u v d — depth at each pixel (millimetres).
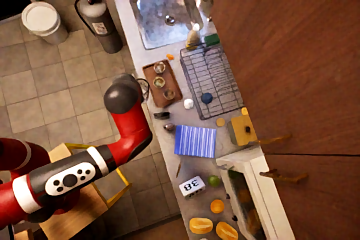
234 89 1279
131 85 566
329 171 393
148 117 2108
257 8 450
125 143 560
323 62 333
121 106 532
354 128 317
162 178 2026
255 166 762
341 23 288
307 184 470
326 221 447
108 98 529
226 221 1156
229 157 1046
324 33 316
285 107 461
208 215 1154
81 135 2031
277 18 401
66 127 2032
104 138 2044
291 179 450
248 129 1086
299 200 521
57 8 2215
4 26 2141
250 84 582
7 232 701
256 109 592
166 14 1510
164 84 1244
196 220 1104
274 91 483
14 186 456
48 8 1953
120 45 2147
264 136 595
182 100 1244
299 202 524
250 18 485
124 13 1303
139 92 620
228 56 663
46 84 2082
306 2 330
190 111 1237
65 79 2104
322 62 334
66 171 488
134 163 2028
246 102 640
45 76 2094
